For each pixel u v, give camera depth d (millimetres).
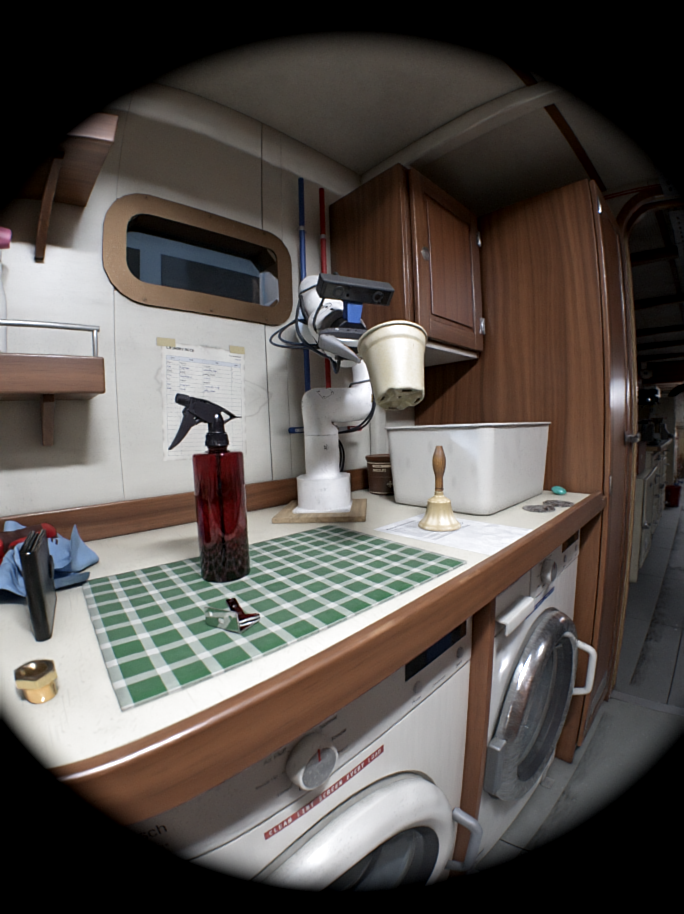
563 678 915
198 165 802
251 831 304
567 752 1060
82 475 686
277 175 953
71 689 262
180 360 809
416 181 907
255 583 478
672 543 3043
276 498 982
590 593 1009
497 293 1136
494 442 775
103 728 225
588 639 1016
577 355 990
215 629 363
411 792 432
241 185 883
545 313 1039
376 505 953
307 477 858
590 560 1006
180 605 416
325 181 1069
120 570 534
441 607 384
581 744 1035
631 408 1217
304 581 480
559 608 910
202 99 785
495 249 1123
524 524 720
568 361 1009
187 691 271
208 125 806
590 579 1008
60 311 642
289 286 993
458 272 1056
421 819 423
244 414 923
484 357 1189
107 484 718
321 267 1040
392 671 332
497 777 637
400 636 337
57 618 378
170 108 736
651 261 1631
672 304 2249
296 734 257
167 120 736
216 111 815
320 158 1051
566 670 912
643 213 1169
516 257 1079
